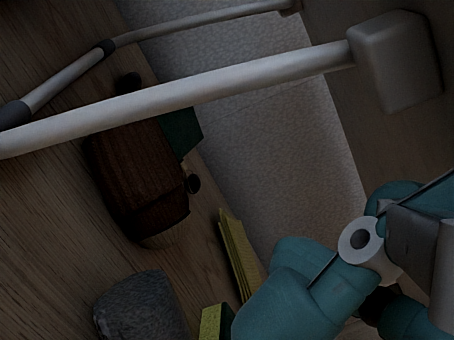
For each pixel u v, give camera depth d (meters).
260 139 0.526
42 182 0.196
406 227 0.068
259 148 0.533
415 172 0.192
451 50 0.098
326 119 0.511
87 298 0.193
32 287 0.160
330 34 0.268
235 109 0.506
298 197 0.571
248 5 0.323
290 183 0.560
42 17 0.257
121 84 0.338
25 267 0.161
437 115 0.130
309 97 0.497
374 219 0.088
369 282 0.085
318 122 0.514
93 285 0.203
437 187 0.079
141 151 0.232
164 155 0.246
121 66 0.371
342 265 0.088
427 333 0.091
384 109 0.118
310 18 0.324
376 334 0.734
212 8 0.444
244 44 0.465
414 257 0.060
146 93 0.135
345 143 0.528
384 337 0.102
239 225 0.480
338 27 0.231
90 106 0.136
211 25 0.453
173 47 0.466
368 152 0.324
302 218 0.590
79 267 0.198
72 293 0.184
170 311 0.182
